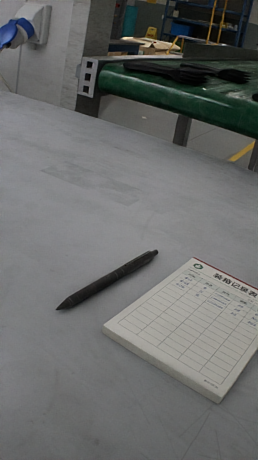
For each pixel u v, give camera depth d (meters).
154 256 0.445
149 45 5.958
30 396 0.264
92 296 0.370
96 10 0.912
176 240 0.482
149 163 0.689
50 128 0.767
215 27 8.701
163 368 0.304
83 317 0.344
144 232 0.486
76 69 0.920
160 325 0.339
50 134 0.737
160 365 0.305
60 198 0.525
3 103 0.875
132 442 0.246
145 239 0.472
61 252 0.421
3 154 0.621
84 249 0.434
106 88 0.866
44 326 0.326
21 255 0.404
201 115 0.785
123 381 0.291
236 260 0.465
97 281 0.375
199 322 0.350
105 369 0.298
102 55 1.005
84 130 0.789
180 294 0.380
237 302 0.383
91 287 0.366
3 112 0.815
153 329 0.333
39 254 0.412
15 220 0.460
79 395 0.273
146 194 0.579
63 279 0.384
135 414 0.266
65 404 0.264
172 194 0.595
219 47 1.452
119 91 0.853
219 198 0.612
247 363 0.321
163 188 0.608
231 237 0.512
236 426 0.268
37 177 0.568
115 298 0.373
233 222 0.550
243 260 0.468
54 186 0.552
